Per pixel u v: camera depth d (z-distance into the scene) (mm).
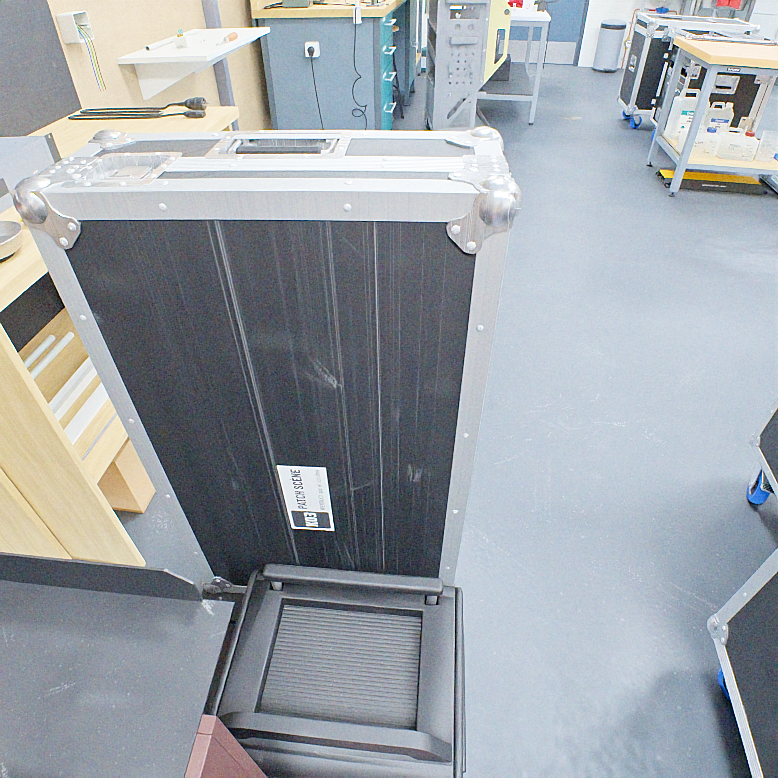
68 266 576
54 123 1474
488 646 1145
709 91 2630
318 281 571
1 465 1058
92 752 322
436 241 530
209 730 334
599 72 5785
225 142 618
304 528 905
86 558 1299
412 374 653
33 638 376
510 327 2044
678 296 2207
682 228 2708
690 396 1739
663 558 1295
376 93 3033
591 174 3298
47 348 1454
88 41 1601
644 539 1337
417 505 837
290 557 976
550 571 1277
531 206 2915
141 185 519
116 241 553
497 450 1573
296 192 504
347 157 571
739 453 1548
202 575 1049
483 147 592
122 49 1866
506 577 1267
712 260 2447
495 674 1100
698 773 949
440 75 3298
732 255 2486
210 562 1013
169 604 398
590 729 1015
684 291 2237
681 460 1532
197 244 550
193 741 328
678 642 1138
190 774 315
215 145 610
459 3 3032
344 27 2825
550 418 1671
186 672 360
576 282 2295
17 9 1299
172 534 1367
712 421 1650
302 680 706
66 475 1046
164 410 728
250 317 610
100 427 1218
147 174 568
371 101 3071
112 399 718
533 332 2018
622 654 1123
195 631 382
